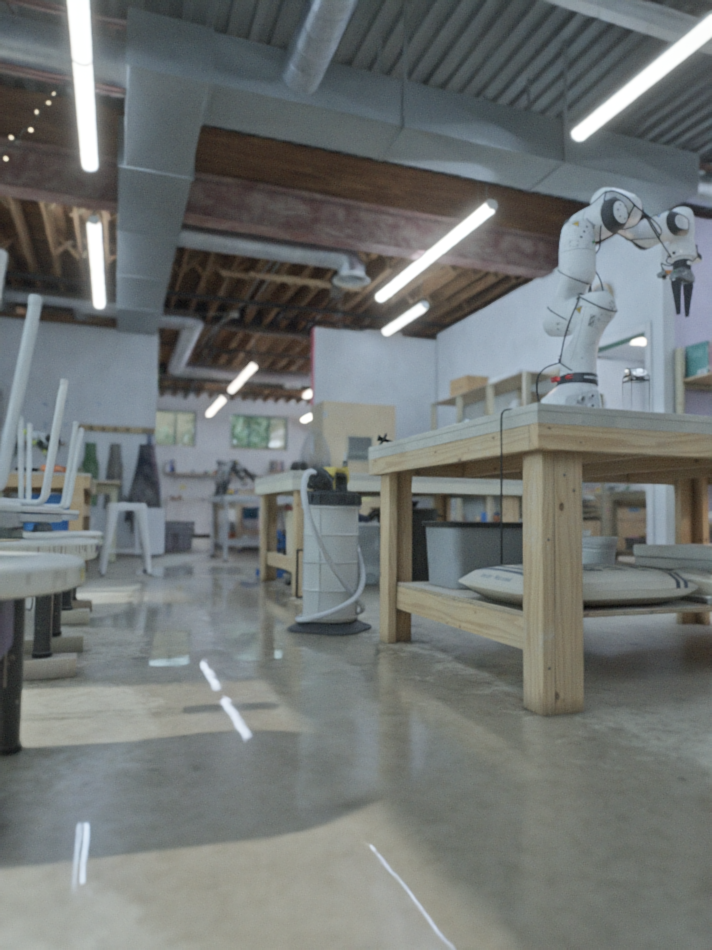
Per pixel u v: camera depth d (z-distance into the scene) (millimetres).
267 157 5944
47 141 5331
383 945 795
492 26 4571
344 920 844
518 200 6827
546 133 4596
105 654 2452
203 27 3810
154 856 998
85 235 7693
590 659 2446
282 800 1200
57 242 7737
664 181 4939
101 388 8947
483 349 8184
